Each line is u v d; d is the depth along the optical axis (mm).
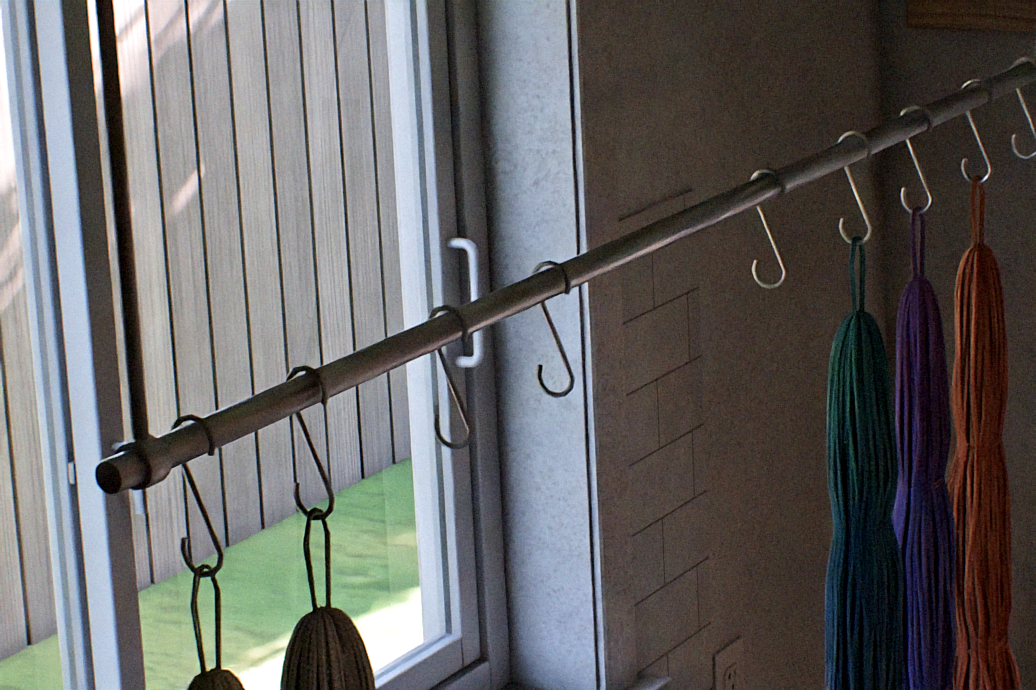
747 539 3272
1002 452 2628
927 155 3480
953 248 3492
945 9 3407
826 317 3407
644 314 2999
